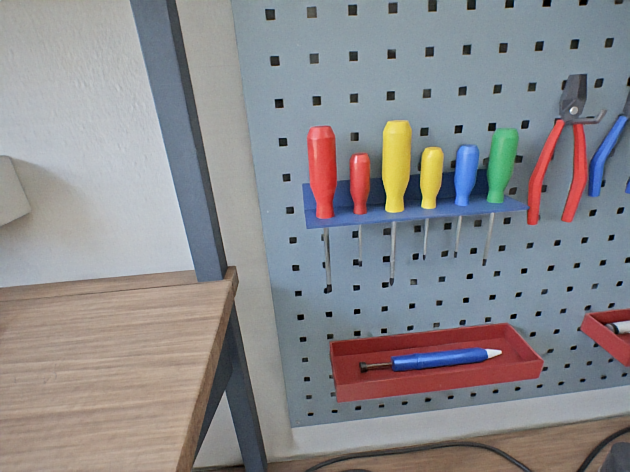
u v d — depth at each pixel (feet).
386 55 1.036
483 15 1.012
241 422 1.555
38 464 0.630
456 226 1.306
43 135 1.112
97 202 1.221
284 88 1.051
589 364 1.812
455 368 1.408
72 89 1.064
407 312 1.462
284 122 1.093
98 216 1.243
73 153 1.144
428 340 1.522
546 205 1.301
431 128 1.141
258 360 1.598
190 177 1.067
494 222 1.313
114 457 0.636
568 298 1.508
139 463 0.622
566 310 1.537
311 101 1.074
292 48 1.007
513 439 1.897
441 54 1.048
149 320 1.032
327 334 1.567
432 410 1.747
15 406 0.758
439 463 1.805
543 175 1.172
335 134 1.123
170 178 1.208
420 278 1.393
